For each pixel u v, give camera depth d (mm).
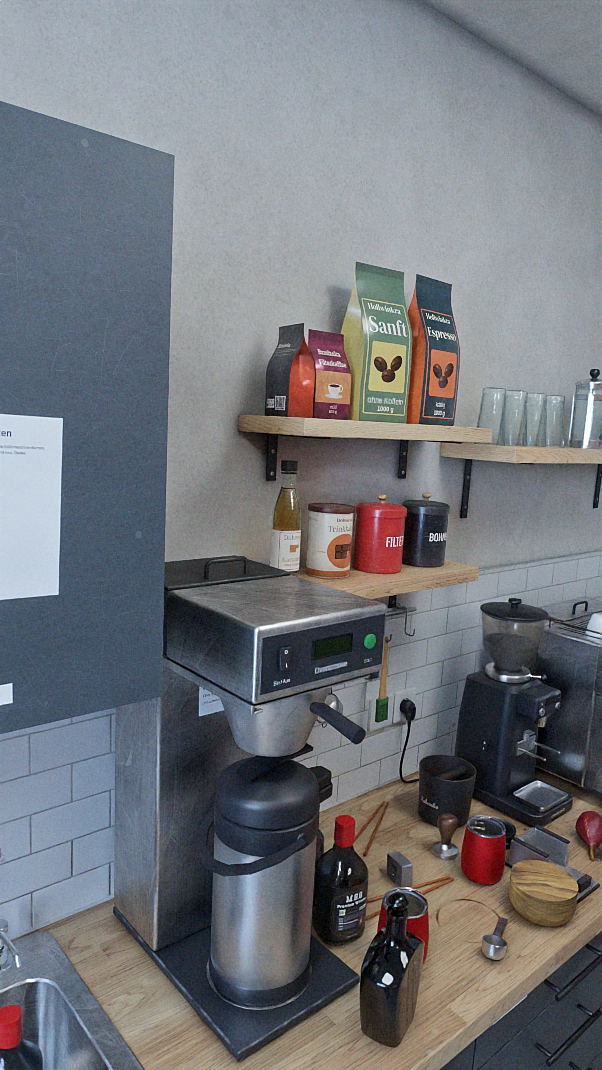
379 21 1483
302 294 1466
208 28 1240
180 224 1266
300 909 1118
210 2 1235
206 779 1226
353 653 1051
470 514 1956
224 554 1441
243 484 1445
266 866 1053
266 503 1490
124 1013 1115
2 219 761
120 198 840
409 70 1559
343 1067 1041
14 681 849
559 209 2004
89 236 824
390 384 1508
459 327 1803
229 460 1413
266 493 1486
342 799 1782
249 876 1081
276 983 1115
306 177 1426
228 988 1123
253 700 946
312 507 1459
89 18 1110
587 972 1401
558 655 1866
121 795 1264
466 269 1785
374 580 1476
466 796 1678
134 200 852
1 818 1214
